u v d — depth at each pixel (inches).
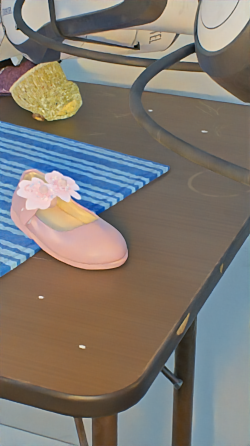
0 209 36.21
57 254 32.91
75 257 32.47
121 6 30.54
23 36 35.56
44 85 43.65
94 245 32.32
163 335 29.02
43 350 28.30
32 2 34.63
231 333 54.91
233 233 34.90
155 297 30.96
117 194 37.40
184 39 48.80
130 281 31.85
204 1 22.91
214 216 36.11
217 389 56.89
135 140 42.74
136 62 26.26
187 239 34.48
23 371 27.38
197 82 49.48
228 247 33.94
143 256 33.36
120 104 46.83
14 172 39.22
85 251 32.30
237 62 21.93
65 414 26.70
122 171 39.34
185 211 36.47
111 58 26.41
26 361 27.81
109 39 36.34
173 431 46.90
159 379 58.28
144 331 29.21
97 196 37.24
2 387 27.14
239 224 35.53
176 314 30.06
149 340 28.78
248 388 56.00
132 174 39.08
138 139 42.85
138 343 28.64
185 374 45.10
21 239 34.08
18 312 30.14
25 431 64.32
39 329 29.29
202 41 22.98
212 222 35.67
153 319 29.80
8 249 33.42
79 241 32.46
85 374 27.26
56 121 44.78
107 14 31.23
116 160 40.34
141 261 33.04
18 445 64.69
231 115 45.54
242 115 45.54
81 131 43.68
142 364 27.69
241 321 54.32
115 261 32.46
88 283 31.73
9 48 43.27
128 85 51.08
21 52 36.44
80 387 26.72
